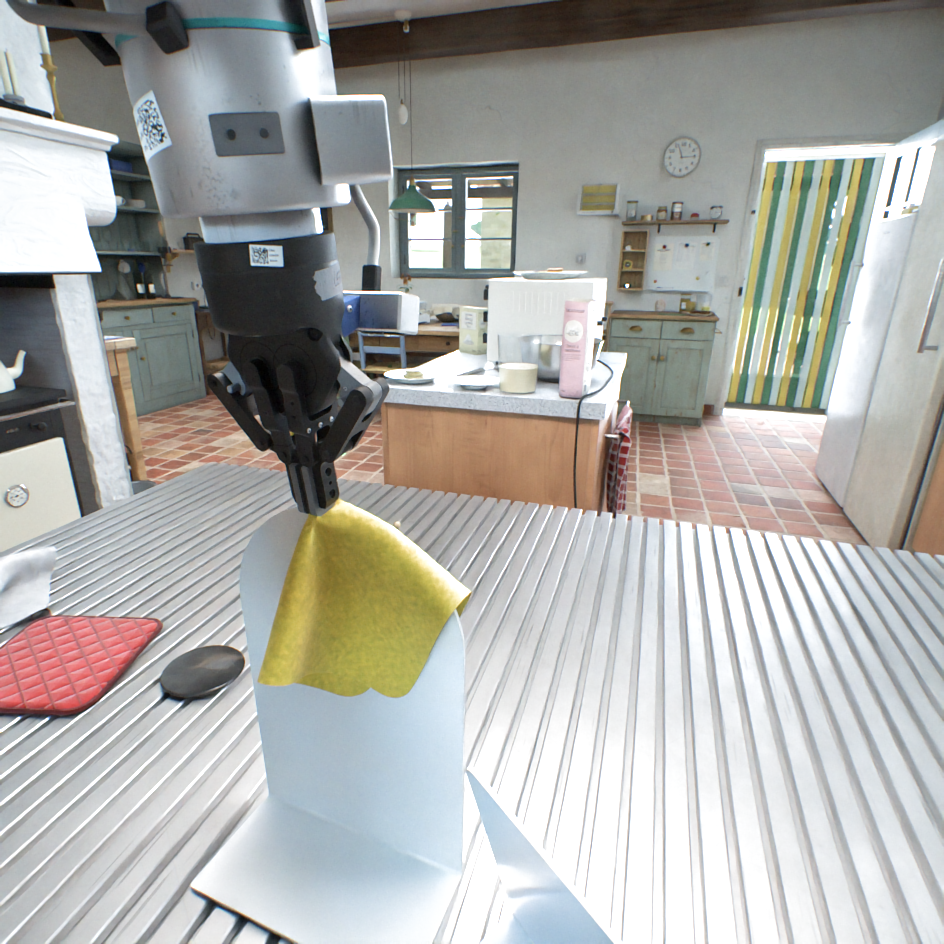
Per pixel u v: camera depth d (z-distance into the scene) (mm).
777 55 4193
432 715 440
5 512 1856
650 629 823
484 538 1094
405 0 3836
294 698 497
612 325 4637
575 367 1417
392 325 375
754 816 544
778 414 5133
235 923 454
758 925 453
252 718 657
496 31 3985
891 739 634
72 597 891
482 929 449
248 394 385
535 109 4776
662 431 4573
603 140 4699
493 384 1620
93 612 853
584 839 533
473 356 2119
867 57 4045
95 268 1980
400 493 1316
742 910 473
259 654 497
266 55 252
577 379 1424
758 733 641
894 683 735
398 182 5518
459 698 424
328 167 276
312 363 331
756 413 5162
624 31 3794
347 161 277
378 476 3548
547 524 1185
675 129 4523
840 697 695
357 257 5658
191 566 985
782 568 993
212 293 308
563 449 1487
